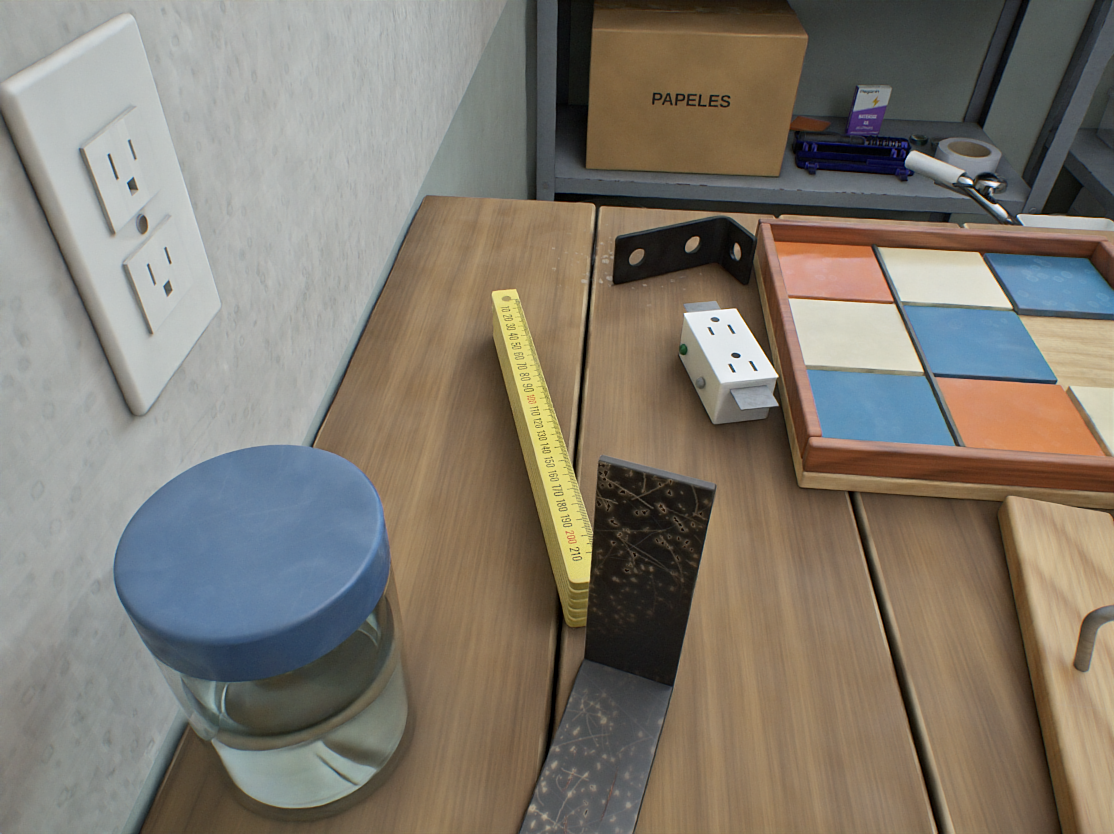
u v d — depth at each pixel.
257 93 0.371
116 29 0.255
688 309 0.516
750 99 1.492
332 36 0.463
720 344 0.479
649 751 0.320
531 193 1.699
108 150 0.252
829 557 0.401
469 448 0.456
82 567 0.265
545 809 0.303
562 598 0.373
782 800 0.311
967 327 0.521
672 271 0.600
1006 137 1.843
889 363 0.491
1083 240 0.585
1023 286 0.560
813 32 1.732
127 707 0.297
